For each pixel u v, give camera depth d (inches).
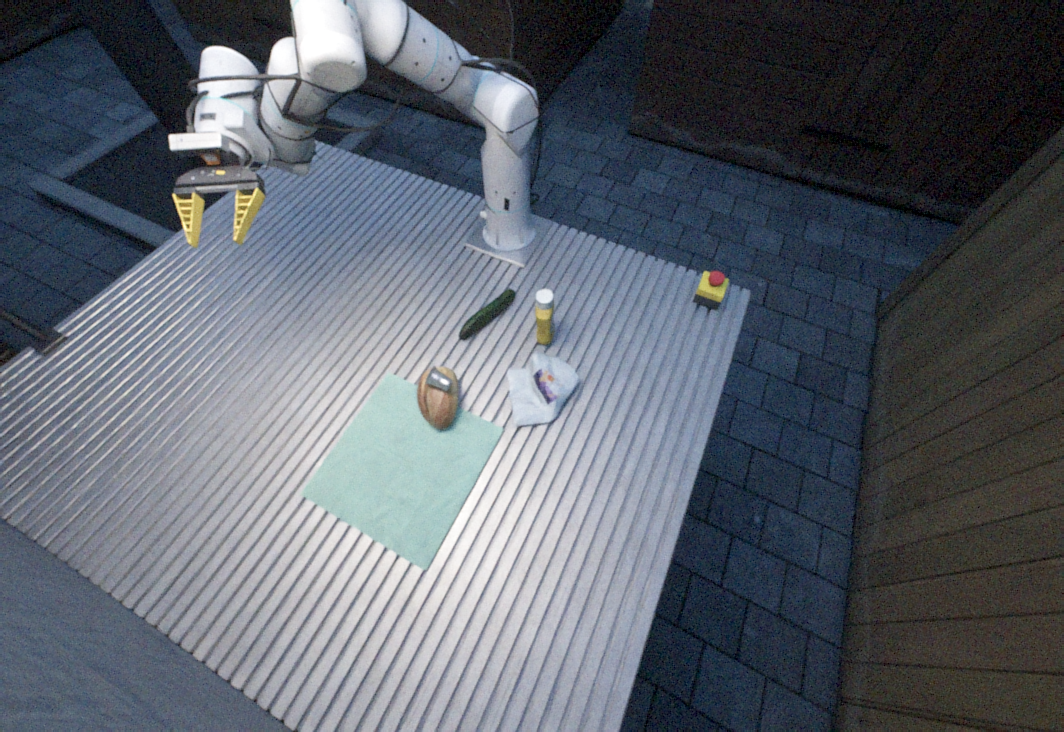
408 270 50.43
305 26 27.21
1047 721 35.92
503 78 38.24
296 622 32.92
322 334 46.56
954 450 56.20
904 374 73.29
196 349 45.26
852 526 69.62
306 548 35.52
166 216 103.38
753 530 69.46
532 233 51.72
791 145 105.56
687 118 111.64
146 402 42.37
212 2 134.22
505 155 41.83
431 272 50.24
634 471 38.49
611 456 39.69
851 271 96.42
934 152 94.07
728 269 96.96
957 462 54.96
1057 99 81.68
